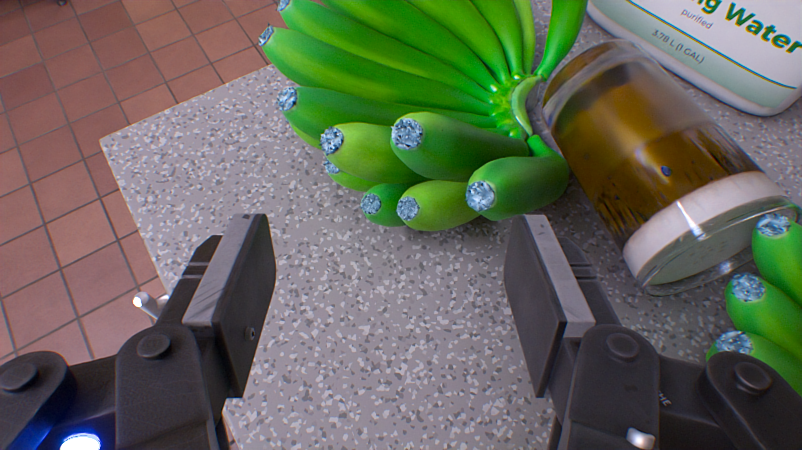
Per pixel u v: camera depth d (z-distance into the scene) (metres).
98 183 1.335
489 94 0.299
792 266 0.196
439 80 0.288
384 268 0.271
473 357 0.250
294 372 0.244
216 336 0.084
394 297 0.264
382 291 0.265
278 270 0.268
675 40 0.324
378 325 0.256
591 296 0.094
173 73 1.524
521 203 0.187
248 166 0.299
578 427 0.060
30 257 1.230
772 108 0.316
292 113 0.217
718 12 0.293
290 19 0.252
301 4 0.250
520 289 0.108
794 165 0.313
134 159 0.298
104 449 0.075
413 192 0.217
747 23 0.285
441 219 0.223
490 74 0.304
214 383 0.084
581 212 0.291
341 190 0.293
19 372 0.069
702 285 0.272
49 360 0.073
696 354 0.254
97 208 1.300
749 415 0.067
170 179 0.293
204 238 0.276
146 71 1.525
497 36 0.309
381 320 0.258
